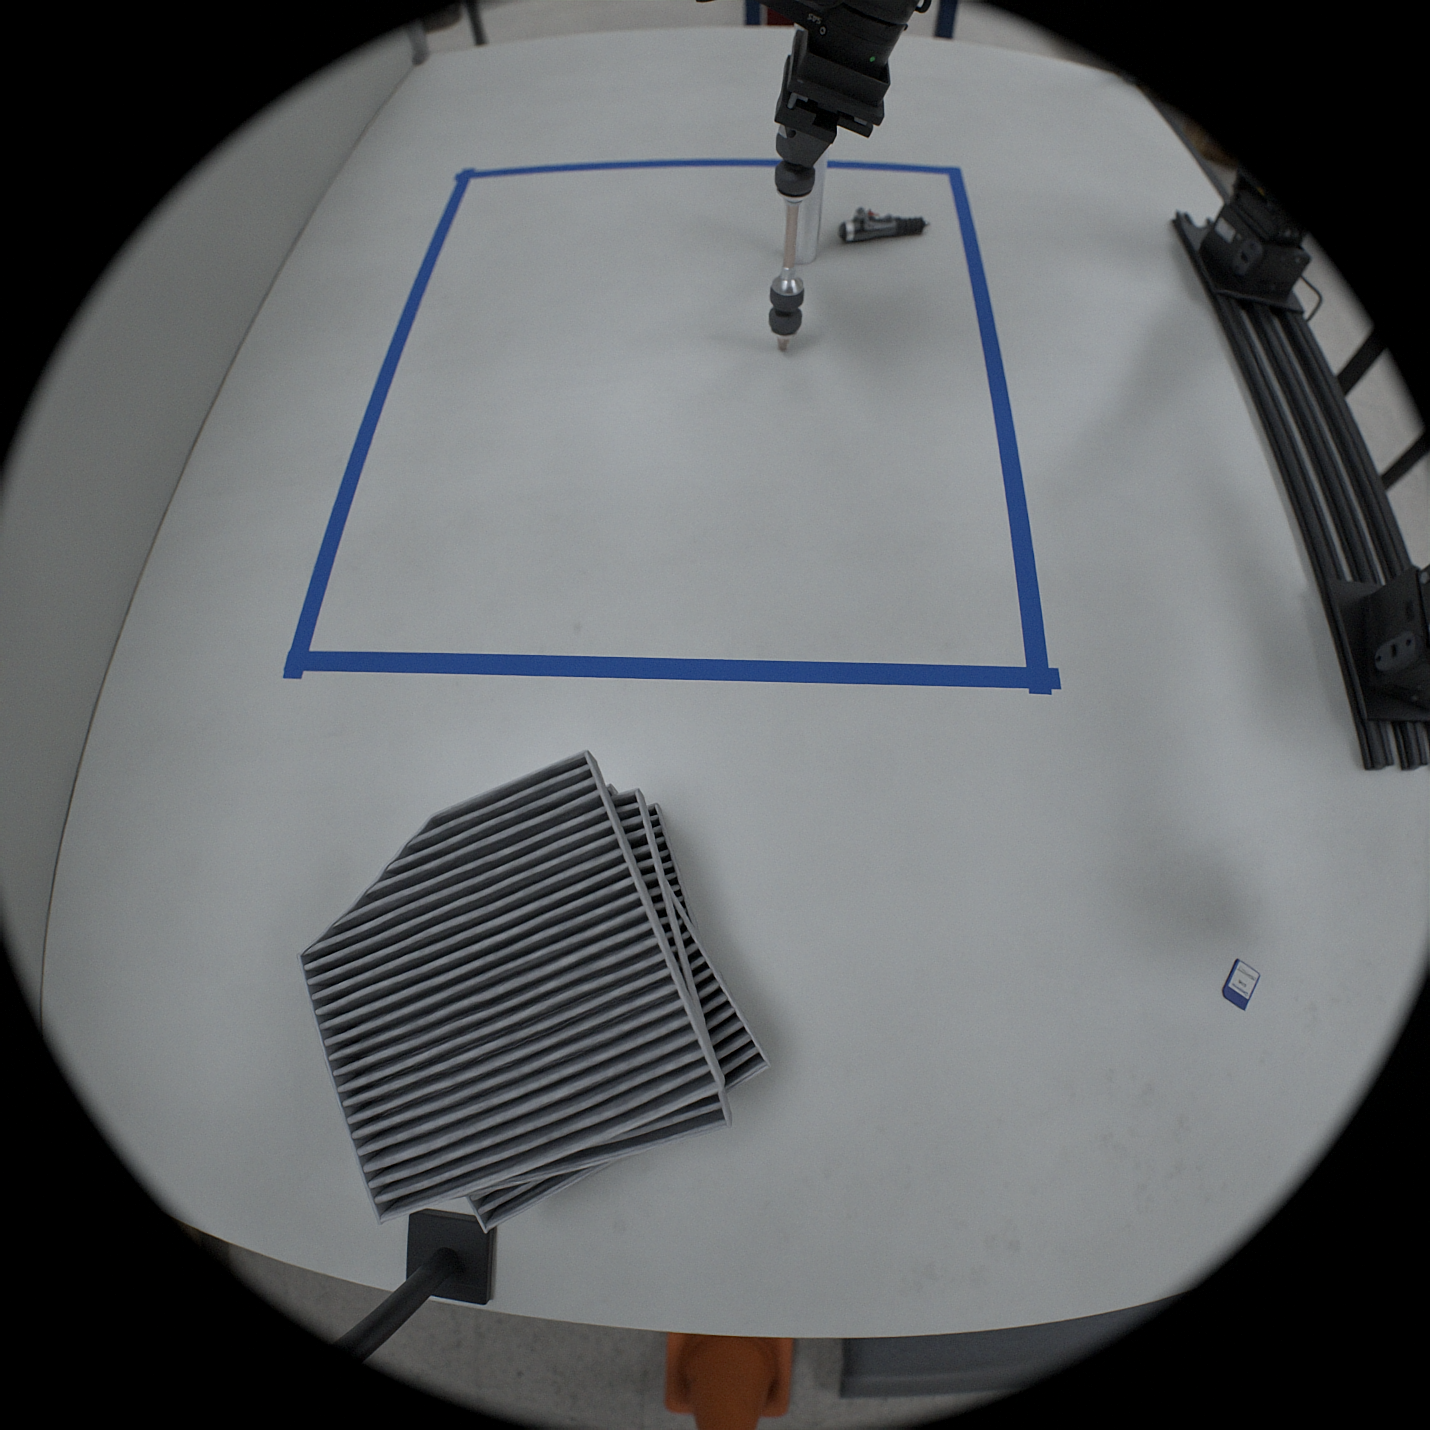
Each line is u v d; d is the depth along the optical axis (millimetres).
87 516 529
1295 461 588
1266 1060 432
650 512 603
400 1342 979
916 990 462
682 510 603
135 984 470
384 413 656
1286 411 636
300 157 740
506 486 618
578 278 715
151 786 527
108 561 560
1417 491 1544
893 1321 387
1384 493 604
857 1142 429
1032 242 726
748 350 668
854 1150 428
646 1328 390
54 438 475
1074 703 531
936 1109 435
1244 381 650
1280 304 662
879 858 494
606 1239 411
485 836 379
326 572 592
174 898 494
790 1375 925
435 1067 327
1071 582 568
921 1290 394
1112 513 592
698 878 493
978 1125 430
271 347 702
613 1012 335
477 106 873
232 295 679
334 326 707
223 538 611
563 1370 971
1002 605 562
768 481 611
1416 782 496
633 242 735
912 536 587
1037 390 644
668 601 572
